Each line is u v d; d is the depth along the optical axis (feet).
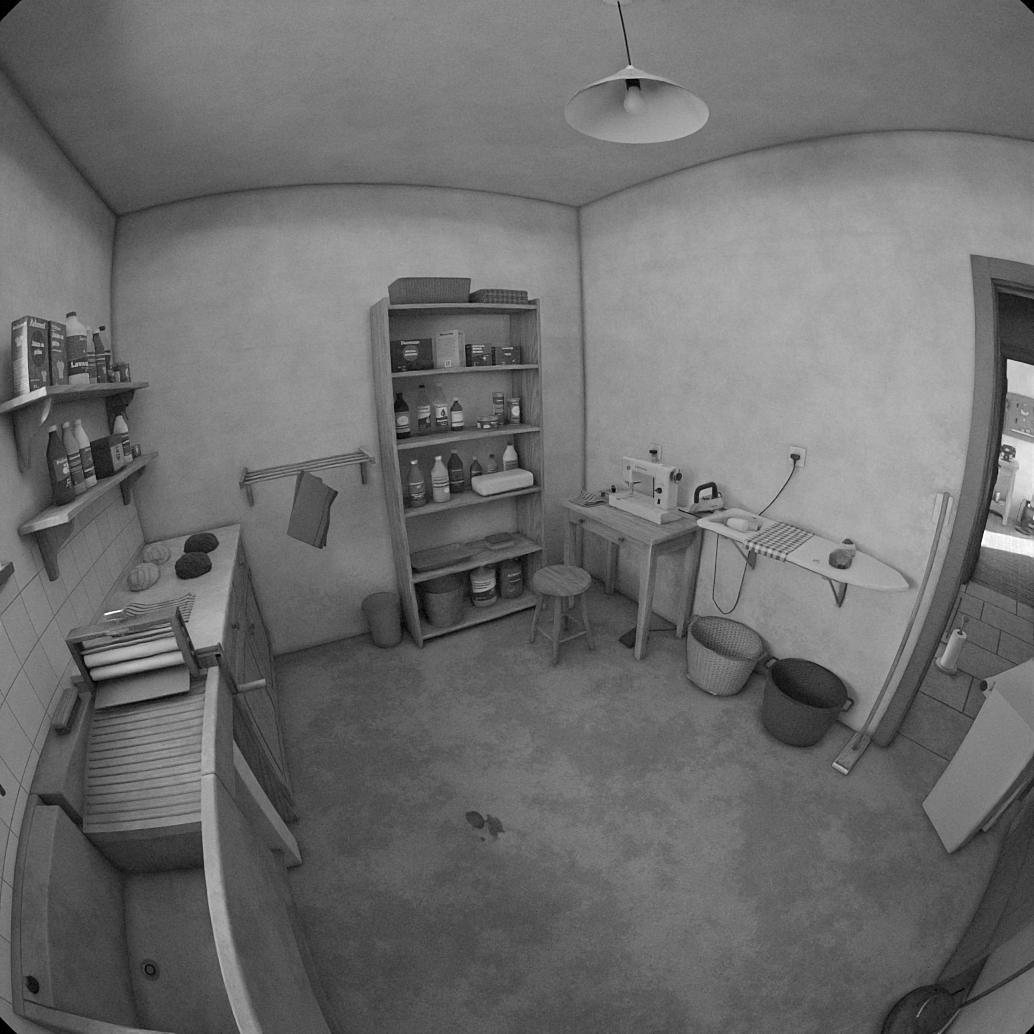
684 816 4.630
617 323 8.579
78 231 2.976
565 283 9.003
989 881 1.785
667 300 7.309
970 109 1.288
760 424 6.331
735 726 6.013
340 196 6.229
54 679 2.448
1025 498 11.979
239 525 6.908
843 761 4.718
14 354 1.950
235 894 1.542
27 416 2.345
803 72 2.386
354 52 2.589
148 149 2.885
